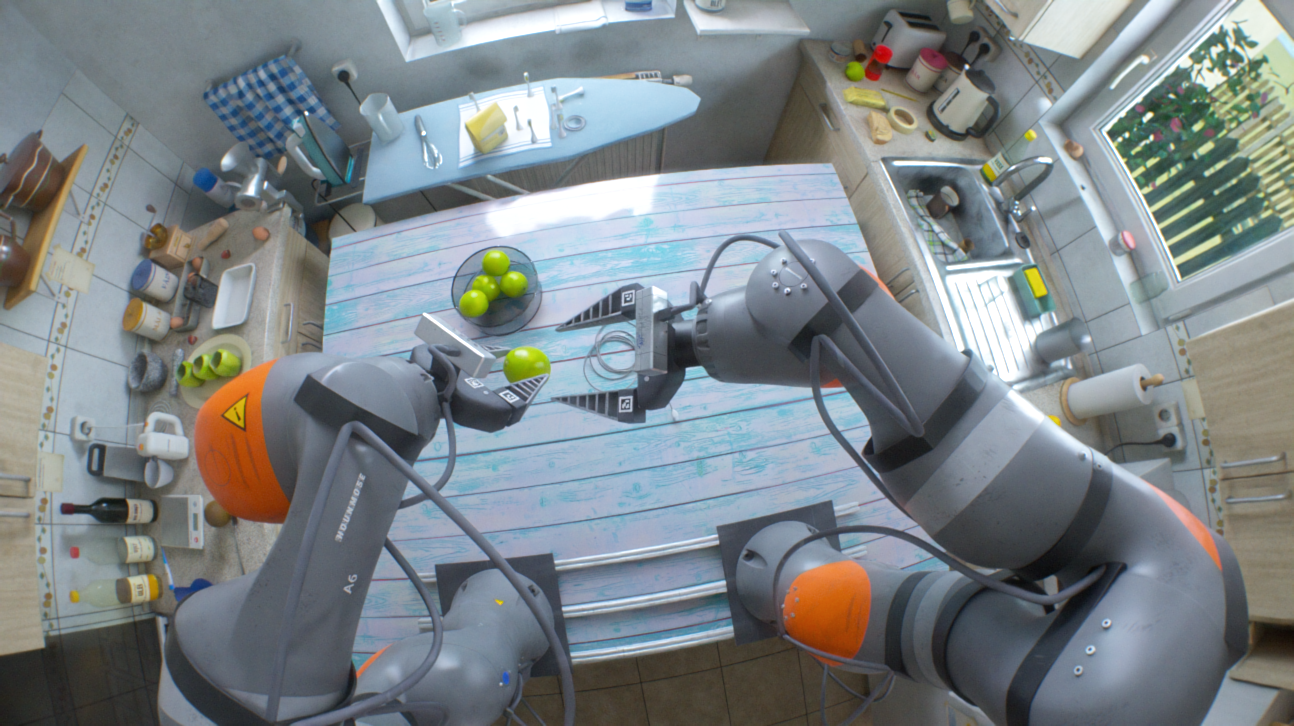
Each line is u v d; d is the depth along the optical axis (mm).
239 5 747
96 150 746
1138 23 530
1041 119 953
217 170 1260
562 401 576
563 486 978
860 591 465
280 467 233
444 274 1112
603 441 1004
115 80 721
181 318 993
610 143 1140
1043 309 1023
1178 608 134
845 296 309
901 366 285
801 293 333
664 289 1098
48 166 514
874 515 954
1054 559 217
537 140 1127
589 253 1124
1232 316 503
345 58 1059
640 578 926
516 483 979
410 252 1131
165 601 807
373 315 1084
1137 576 171
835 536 920
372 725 336
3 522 343
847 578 499
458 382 453
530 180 1767
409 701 449
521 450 998
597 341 1059
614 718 1501
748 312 403
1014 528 225
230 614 179
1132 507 191
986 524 237
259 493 232
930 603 364
